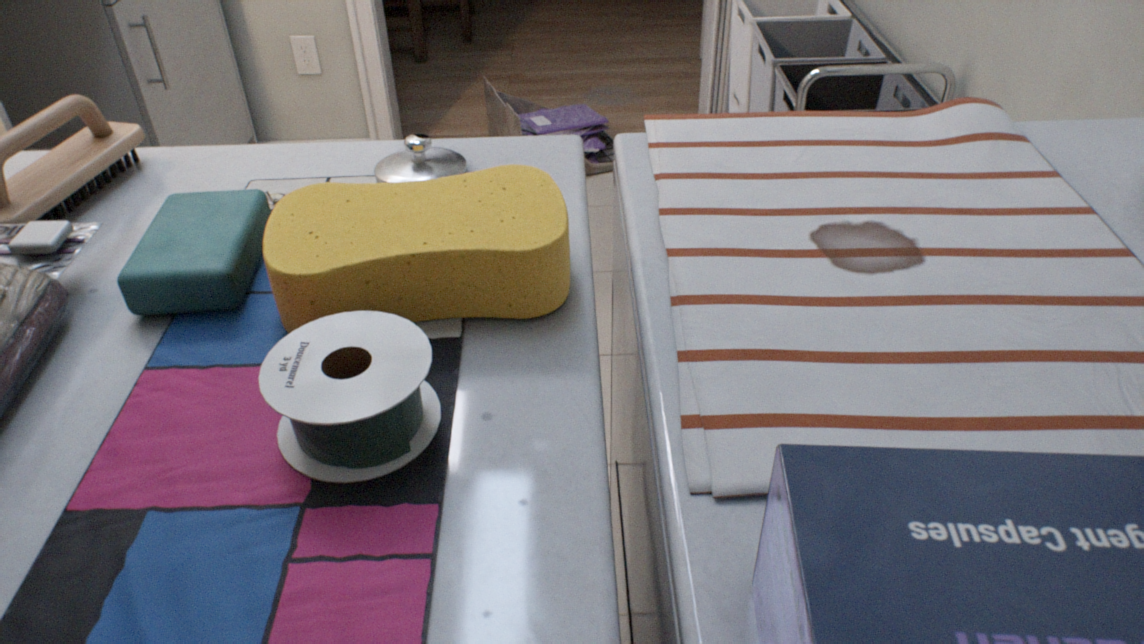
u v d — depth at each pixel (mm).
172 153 672
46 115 583
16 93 1899
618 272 671
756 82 2079
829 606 245
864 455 291
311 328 424
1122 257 525
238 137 2466
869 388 436
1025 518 268
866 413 421
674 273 520
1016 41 1419
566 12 3858
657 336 478
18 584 358
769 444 406
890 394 432
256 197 550
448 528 375
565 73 3294
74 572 360
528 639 332
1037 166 618
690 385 443
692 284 510
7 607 347
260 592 350
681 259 531
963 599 246
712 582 350
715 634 332
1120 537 262
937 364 450
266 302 509
